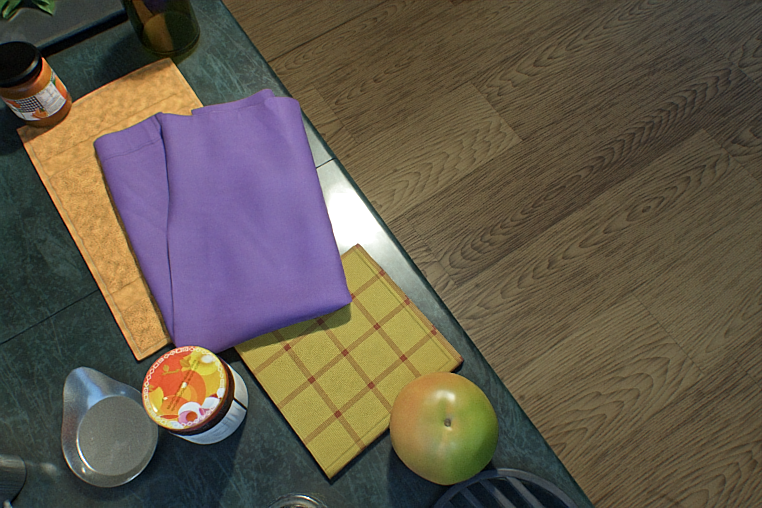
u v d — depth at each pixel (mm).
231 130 758
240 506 604
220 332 647
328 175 750
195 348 559
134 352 658
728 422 1432
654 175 1687
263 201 711
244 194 718
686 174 1689
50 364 657
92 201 728
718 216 1639
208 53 821
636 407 1443
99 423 632
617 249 1600
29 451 623
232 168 734
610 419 1432
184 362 555
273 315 646
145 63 813
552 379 1466
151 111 779
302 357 653
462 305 1537
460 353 664
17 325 674
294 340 661
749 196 1663
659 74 1820
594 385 1462
